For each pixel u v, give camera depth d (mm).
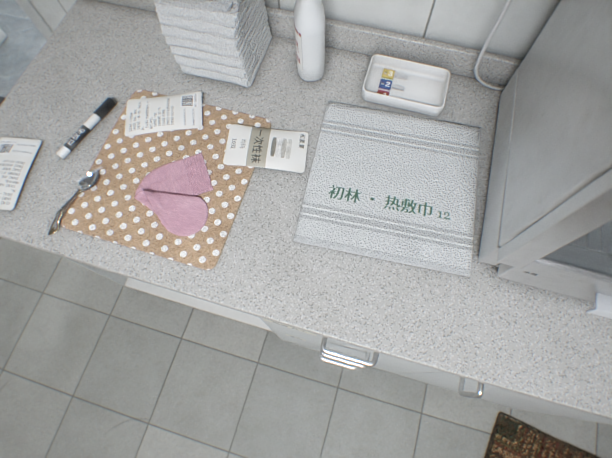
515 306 619
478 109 761
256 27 742
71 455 1287
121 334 1434
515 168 572
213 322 1447
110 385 1368
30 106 778
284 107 767
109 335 1433
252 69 776
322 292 632
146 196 676
